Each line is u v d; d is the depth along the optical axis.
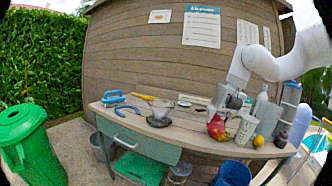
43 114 0.363
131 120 0.413
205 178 0.614
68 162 0.630
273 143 0.239
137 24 0.839
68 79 1.455
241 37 0.548
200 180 0.599
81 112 1.802
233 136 0.343
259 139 0.238
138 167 0.677
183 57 0.755
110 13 0.938
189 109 0.637
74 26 1.205
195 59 0.725
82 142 1.024
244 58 0.200
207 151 0.288
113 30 0.954
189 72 0.761
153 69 0.863
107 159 0.600
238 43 0.570
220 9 0.556
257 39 0.491
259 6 0.378
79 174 0.570
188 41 0.712
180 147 0.324
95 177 0.625
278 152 0.175
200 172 0.694
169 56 0.793
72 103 1.620
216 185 0.424
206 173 0.675
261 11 0.388
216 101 0.300
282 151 0.167
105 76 1.096
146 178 0.582
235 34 0.566
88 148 0.967
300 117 0.478
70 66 1.461
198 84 0.752
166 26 0.751
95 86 1.210
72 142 0.941
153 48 0.828
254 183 0.517
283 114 0.249
